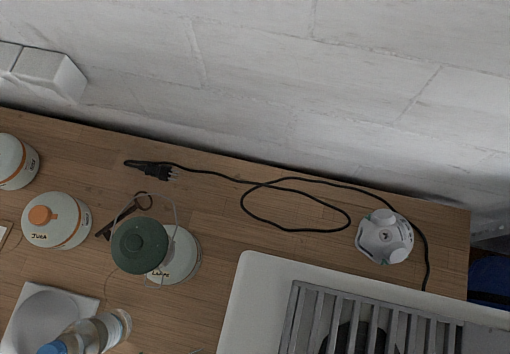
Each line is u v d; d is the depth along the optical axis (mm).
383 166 663
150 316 660
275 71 458
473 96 408
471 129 475
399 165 642
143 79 564
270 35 395
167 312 661
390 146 579
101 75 586
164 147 764
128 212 710
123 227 486
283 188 726
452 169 605
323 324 348
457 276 676
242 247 697
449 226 706
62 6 430
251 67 462
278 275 363
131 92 621
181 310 662
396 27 341
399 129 522
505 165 548
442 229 704
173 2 379
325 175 791
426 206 718
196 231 708
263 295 357
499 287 779
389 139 558
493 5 293
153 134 802
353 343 323
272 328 348
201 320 657
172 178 728
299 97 505
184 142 805
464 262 684
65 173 748
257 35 399
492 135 477
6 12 471
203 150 827
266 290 359
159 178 727
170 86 563
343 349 336
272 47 413
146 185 738
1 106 876
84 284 678
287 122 591
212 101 580
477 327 326
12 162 680
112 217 718
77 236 671
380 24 342
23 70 527
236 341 344
